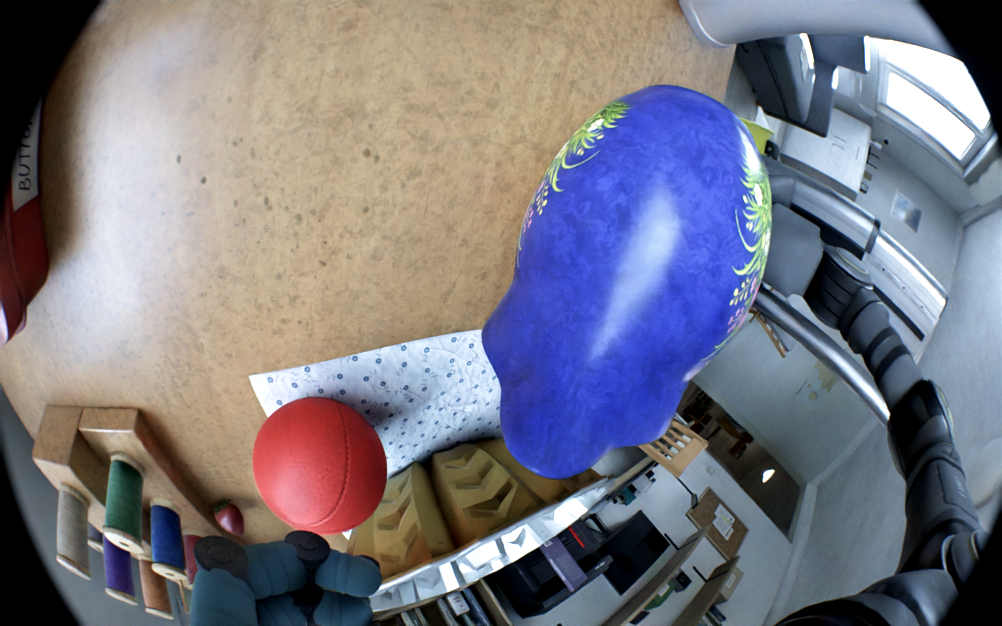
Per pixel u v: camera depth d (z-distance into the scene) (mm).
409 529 141
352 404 149
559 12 79
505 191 125
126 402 61
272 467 85
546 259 90
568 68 100
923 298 161
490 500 154
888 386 141
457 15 68
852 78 585
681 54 114
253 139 61
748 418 2966
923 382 88
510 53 86
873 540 533
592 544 1107
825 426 2070
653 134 69
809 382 2293
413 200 107
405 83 78
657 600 1051
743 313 81
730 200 65
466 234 129
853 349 224
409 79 78
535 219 96
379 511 161
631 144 72
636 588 1261
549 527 305
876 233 238
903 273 201
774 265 326
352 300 118
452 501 154
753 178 66
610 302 79
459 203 118
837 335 1985
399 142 91
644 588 1231
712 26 80
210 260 73
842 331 245
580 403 78
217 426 105
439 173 106
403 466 209
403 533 140
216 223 68
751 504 1878
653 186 69
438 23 67
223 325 88
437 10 64
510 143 112
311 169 80
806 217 375
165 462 82
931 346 772
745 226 67
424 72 78
